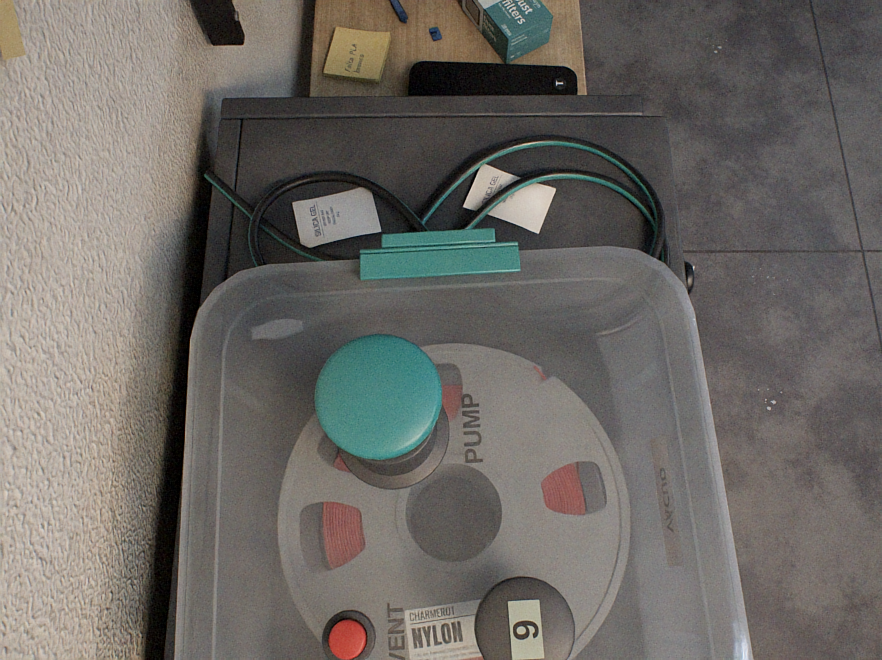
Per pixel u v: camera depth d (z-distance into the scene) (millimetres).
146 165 498
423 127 569
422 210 540
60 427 384
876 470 1629
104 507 433
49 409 373
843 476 1625
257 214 530
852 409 1673
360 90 958
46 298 371
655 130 567
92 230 421
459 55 974
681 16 2022
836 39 1996
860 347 1719
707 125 1911
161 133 525
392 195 537
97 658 422
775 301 1756
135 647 474
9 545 337
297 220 541
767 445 1648
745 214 1829
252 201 550
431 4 1001
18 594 344
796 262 1788
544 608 344
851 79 1955
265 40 833
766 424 1663
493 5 938
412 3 1002
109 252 442
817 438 1652
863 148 1888
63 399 387
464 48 978
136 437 480
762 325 1737
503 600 345
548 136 558
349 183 549
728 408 1675
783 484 1621
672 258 533
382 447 290
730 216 1828
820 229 1816
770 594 1548
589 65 1971
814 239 1807
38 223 364
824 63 1971
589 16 2023
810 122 1913
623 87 1949
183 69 569
